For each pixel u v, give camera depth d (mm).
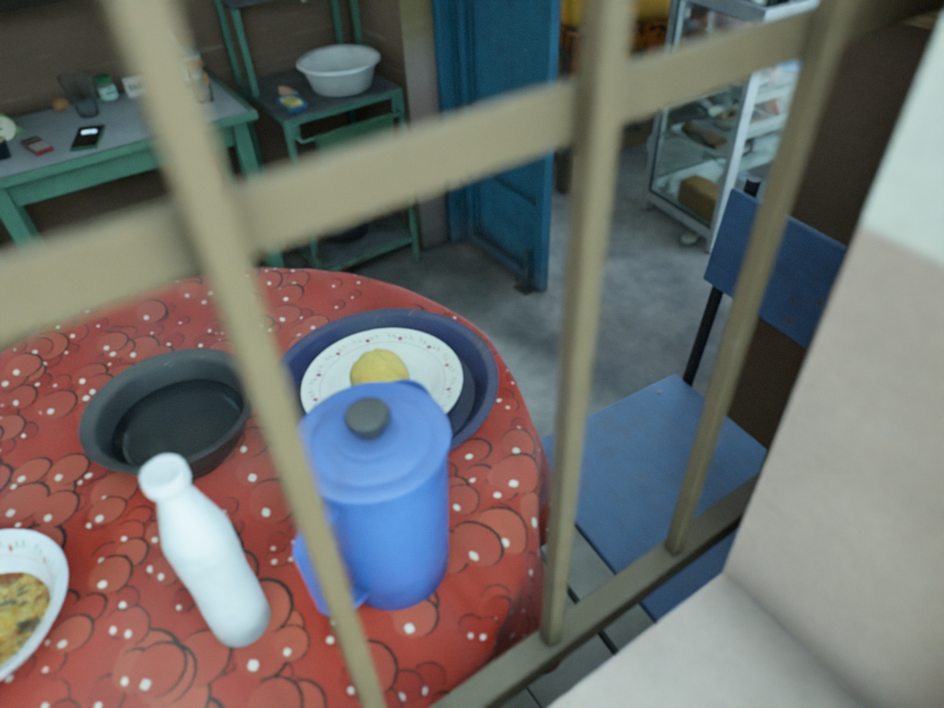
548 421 2095
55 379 908
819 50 322
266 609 632
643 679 506
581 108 262
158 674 610
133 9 155
